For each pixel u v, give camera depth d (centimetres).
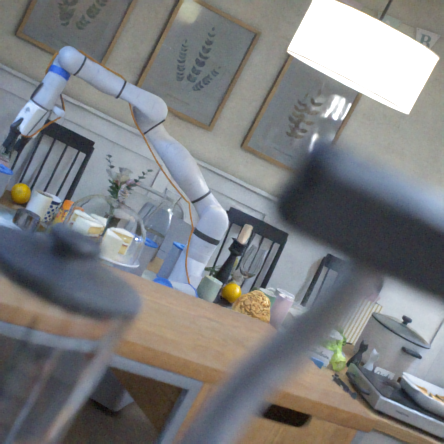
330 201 44.1
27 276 81.4
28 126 337.6
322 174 43.5
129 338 201.8
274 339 50.7
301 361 50.5
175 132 562.2
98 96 549.0
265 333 264.4
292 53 359.0
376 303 576.9
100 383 455.0
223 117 565.6
